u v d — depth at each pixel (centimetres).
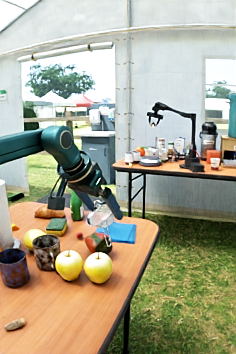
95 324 47.5
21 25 295.6
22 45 302.6
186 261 189.5
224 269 173.6
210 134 215.2
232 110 197.1
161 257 197.2
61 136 38.6
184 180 267.0
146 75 253.7
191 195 268.1
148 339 114.4
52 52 275.8
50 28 282.4
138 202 293.4
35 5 280.8
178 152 244.9
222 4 206.6
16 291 56.7
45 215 101.0
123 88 265.8
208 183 257.9
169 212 282.1
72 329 45.8
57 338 43.0
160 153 212.8
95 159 401.0
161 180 276.6
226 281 159.6
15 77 314.5
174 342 112.0
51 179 436.1
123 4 243.2
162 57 242.0
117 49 256.8
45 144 39.2
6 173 362.2
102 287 60.1
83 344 41.9
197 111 243.9
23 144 37.1
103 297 56.3
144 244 81.6
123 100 269.3
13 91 320.7
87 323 47.7
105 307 52.8
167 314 133.9
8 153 34.7
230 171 182.9
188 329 120.3
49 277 63.6
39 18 283.9
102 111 418.1
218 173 176.9
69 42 273.4
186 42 229.1
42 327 45.7
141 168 194.8
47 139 38.6
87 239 74.6
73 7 264.5
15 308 50.6
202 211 267.5
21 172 349.9
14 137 35.3
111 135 387.6
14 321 44.6
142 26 243.7
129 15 241.4
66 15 270.5
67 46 276.7
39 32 289.1
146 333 120.0
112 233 87.2
